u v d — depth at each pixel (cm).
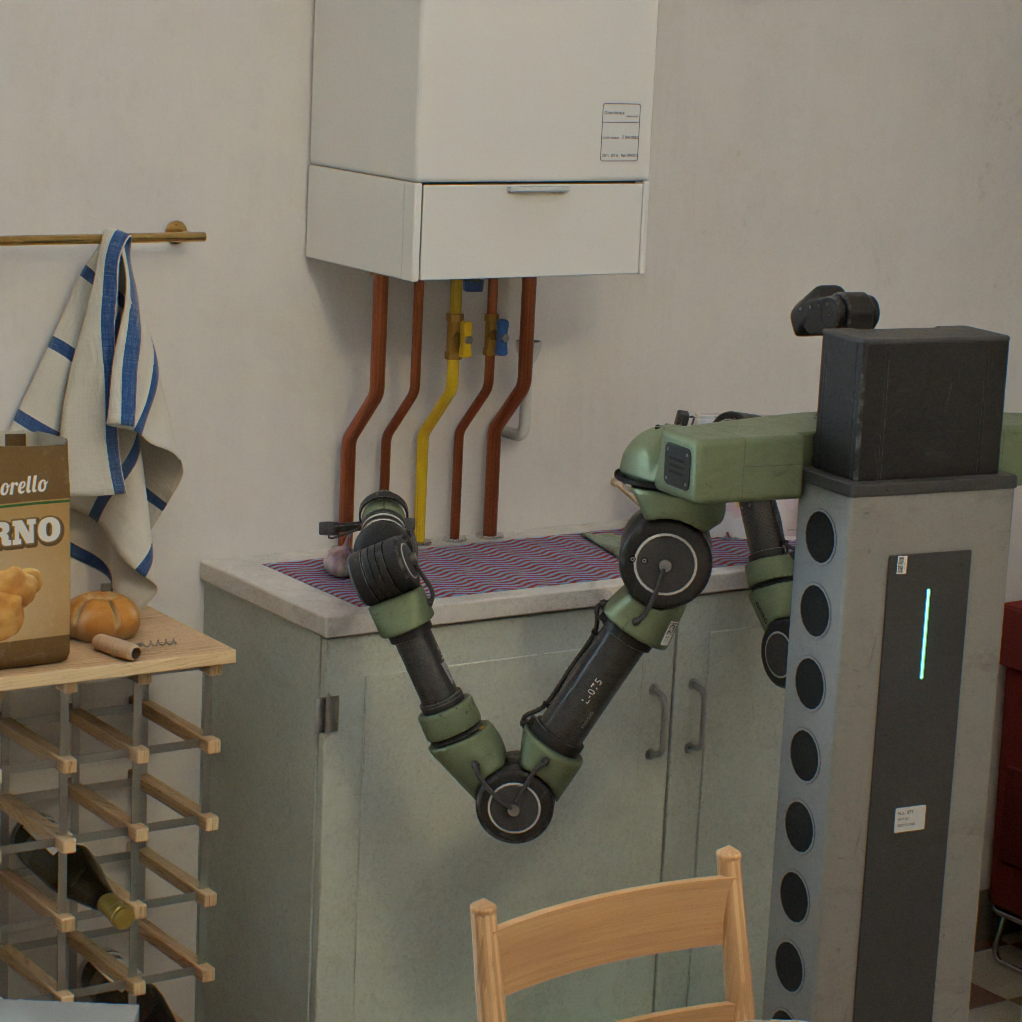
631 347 421.0
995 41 452.3
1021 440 336.7
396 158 360.8
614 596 336.8
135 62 363.3
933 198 451.3
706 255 425.9
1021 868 474.0
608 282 416.0
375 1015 372.5
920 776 327.4
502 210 366.0
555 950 253.7
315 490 393.0
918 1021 335.2
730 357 432.8
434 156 358.1
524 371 396.3
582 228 374.2
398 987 373.8
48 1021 311.7
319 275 386.3
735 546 409.9
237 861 383.1
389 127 361.8
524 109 364.8
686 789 397.6
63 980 358.4
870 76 438.1
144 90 364.9
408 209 359.3
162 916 392.3
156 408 362.0
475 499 409.7
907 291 452.0
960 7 446.4
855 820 324.4
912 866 329.7
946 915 334.1
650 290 420.9
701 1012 262.9
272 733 371.3
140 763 356.2
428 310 398.1
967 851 333.6
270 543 390.4
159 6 363.7
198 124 370.6
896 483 316.7
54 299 363.4
